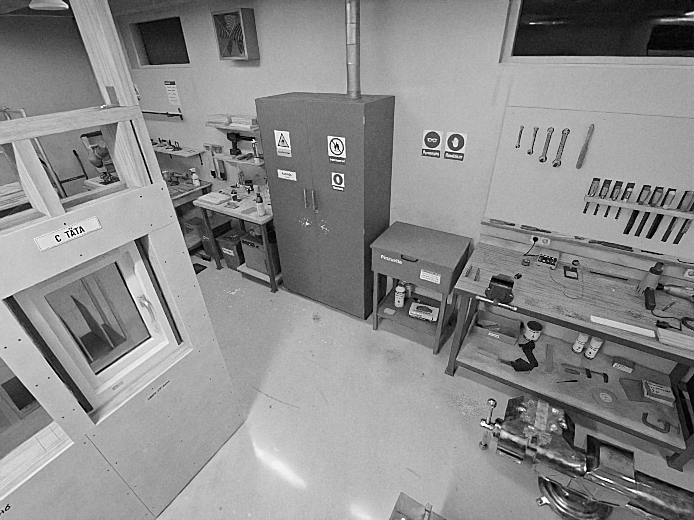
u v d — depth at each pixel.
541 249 2.354
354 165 2.388
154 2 3.314
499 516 1.810
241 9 2.677
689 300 1.966
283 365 2.763
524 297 2.046
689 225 1.863
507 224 2.405
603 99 1.862
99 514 1.514
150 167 1.338
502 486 1.939
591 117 1.907
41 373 1.172
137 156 1.284
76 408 1.310
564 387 2.275
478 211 2.564
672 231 1.945
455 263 2.339
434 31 2.154
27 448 1.314
